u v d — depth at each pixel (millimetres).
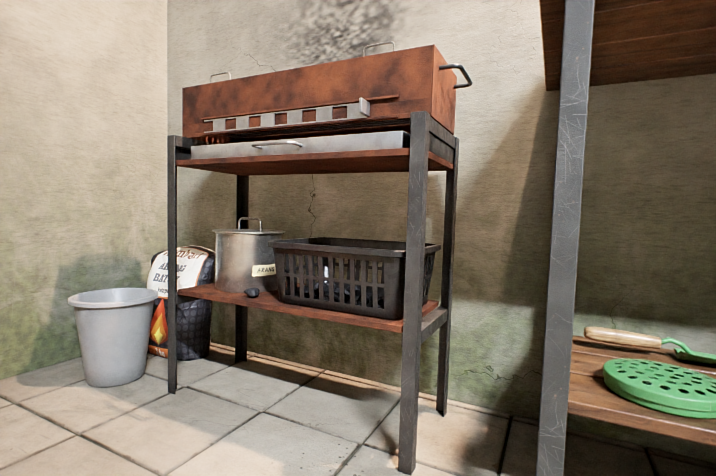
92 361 956
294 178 1146
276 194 1178
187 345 1152
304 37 1108
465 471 692
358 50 1032
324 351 1125
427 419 866
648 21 534
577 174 456
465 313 938
